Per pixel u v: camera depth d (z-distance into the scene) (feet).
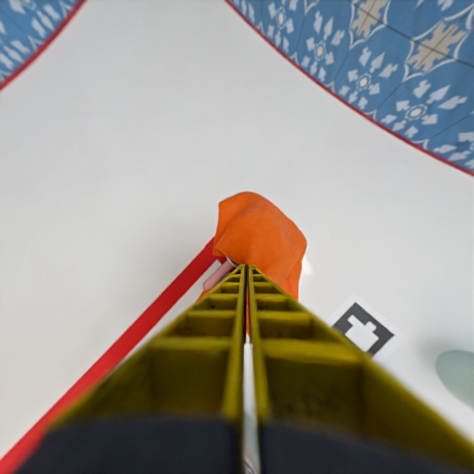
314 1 0.700
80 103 0.999
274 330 0.192
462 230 0.731
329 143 0.823
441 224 0.739
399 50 0.632
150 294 0.845
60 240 0.929
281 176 0.833
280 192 0.825
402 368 0.704
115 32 1.013
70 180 0.960
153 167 0.918
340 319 0.738
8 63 1.008
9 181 0.990
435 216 0.744
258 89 0.894
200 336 0.202
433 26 0.574
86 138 0.976
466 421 0.679
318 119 0.842
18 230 0.956
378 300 0.732
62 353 0.862
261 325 0.193
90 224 0.922
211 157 0.886
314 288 0.762
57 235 0.934
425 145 0.753
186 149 0.907
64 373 0.850
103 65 1.005
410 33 0.602
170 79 0.957
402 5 0.584
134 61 0.989
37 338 0.882
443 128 0.691
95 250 0.903
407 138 0.771
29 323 0.895
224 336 0.199
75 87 1.010
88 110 0.991
